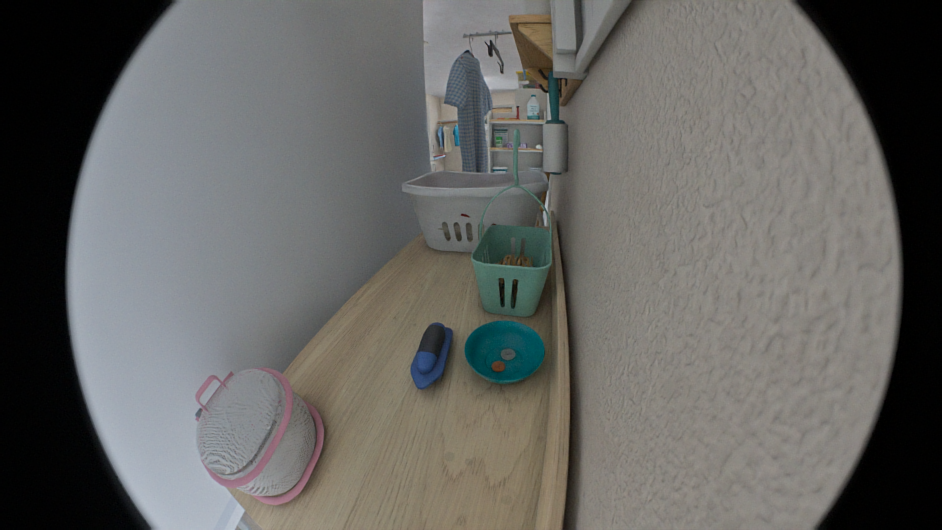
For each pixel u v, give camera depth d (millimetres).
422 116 746
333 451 206
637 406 103
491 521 155
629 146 143
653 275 112
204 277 191
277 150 280
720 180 55
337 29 276
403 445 227
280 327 340
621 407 123
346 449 212
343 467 191
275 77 214
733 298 50
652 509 54
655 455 71
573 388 263
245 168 230
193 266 171
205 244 188
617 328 159
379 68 458
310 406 241
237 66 138
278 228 322
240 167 221
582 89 294
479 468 207
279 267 334
